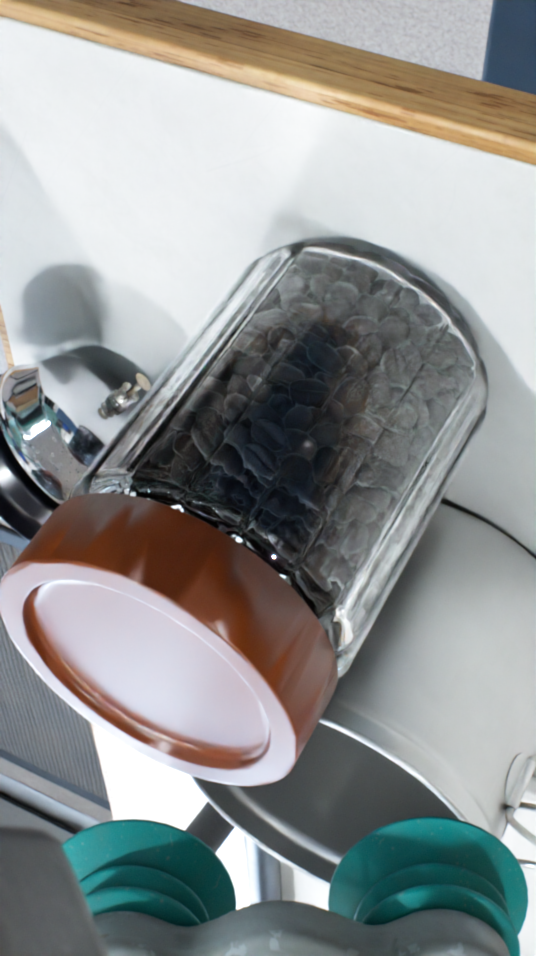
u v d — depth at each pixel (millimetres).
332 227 433
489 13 1210
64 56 436
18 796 3211
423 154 396
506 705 466
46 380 506
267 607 350
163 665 375
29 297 535
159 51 417
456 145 389
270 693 349
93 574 349
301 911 204
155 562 345
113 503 362
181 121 432
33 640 397
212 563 348
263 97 409
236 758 393
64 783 3007
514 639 475
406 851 218
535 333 424
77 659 398
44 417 499
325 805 542
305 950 198
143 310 507
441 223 411
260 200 440
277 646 350
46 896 88
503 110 389
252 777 390
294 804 539
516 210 395
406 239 422
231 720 379
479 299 425
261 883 758
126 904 208
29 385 507
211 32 418
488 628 471
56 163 473
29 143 472
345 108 399
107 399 516
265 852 729
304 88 401
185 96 424
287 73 403
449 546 484
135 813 865
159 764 793
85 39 428
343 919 206
